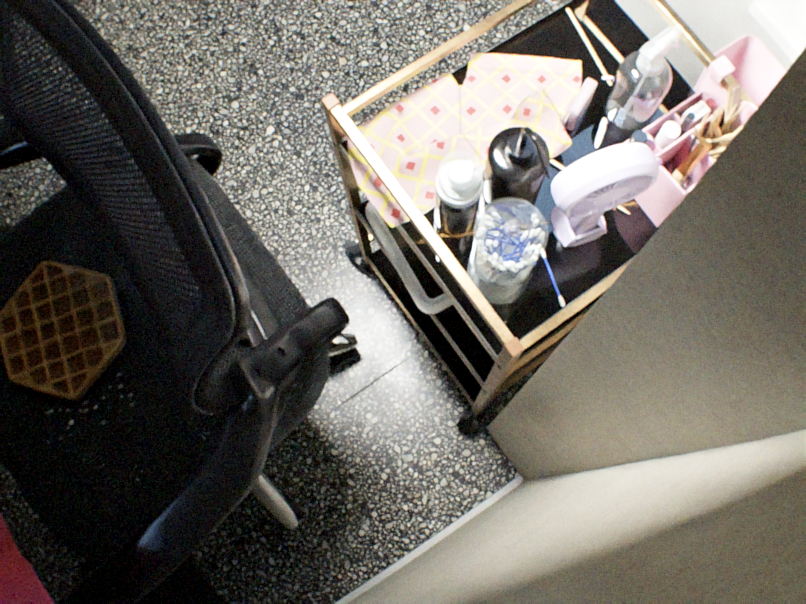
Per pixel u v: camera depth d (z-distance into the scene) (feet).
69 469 3.446
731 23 4.246
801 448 1.182
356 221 4.508
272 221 5.641
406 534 5.221
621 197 2.939
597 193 2.836
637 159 2.726
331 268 5.572
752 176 0.994
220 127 5.787
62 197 3.715
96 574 2.899
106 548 3.401
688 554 1.106
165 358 3.540
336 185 5.688
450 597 2.346
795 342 1.140
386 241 4.134
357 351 5.340
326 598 5.139
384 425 5.362
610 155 2.713
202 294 2.118
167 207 2.147
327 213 5.649
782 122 0.868
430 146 3.417
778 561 0.819
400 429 5.356
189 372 2.353
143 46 5.935
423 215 3.423
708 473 1.527
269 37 5.929
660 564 1.162
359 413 5.378
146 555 2.893
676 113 3.413
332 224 5.633
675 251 1.335
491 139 3.443
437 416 5.371
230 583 5.159
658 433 2.036
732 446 1.598
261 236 5.621
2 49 2.481
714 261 1.230
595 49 3.574
